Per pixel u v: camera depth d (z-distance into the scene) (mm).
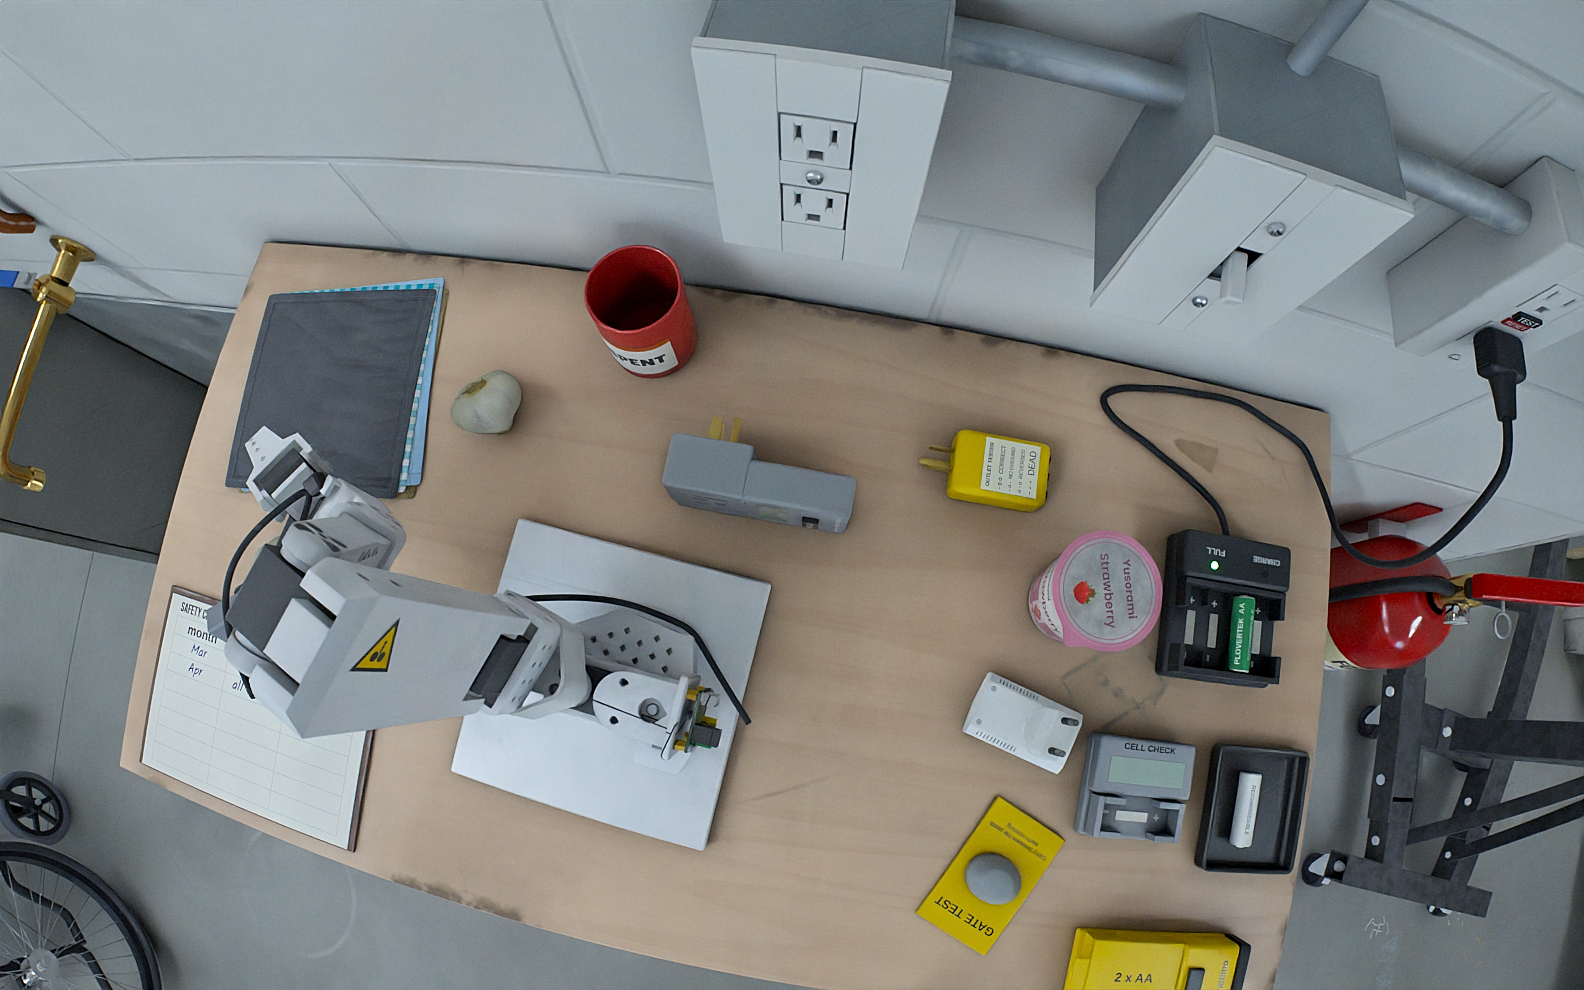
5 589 1346
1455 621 555
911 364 492
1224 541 435
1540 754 906
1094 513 470
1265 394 494
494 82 324
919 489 474
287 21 281
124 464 975
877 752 439
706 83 223
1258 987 399
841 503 411
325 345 494
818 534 468
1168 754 414
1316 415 486
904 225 285
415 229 486
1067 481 475
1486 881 1196
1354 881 1083
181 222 506
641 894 420
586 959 1208
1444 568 615
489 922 1220
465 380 492
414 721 259
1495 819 925
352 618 194
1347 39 204
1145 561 396
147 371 994
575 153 378
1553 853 1198
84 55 294
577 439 482
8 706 1282
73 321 826
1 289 691
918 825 429
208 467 479
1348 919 1197
